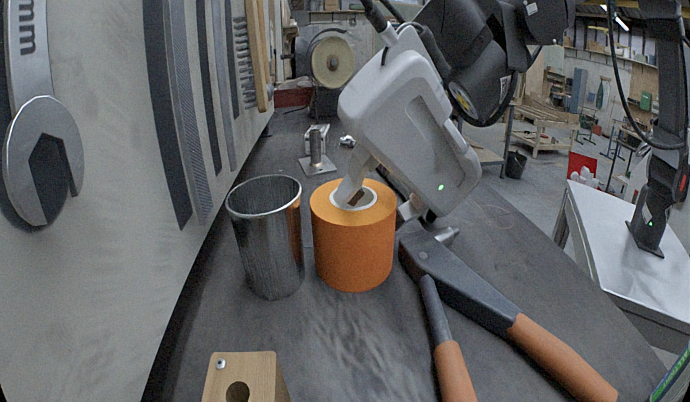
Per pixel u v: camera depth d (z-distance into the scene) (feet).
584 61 19.247
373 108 0.538
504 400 0.438
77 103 0.227
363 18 24.273
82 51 0.222
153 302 0.415
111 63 0.301
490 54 0.598
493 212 1.145
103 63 0.279
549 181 8.510
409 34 0.510
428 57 0.564
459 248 0.939
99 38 0.257
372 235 0.717
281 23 9.404
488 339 0.591
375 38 16.397
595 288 0.628
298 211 0.736
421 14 0.605
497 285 0.753
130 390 0.277
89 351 0.209
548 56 18.565
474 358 0.552
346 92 0.591
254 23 0.999
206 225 0.760
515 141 13.339
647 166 0.725
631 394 0.275
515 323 0.542
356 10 22.959
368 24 24.586
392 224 0.771
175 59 0.446
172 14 0.410
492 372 0.507
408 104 0.581
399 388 0.517
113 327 0.278
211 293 0.767
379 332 0.658
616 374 0.349
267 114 2.164
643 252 0.710
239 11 1.191
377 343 0.629
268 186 0.852
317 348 0.621
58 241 0.188
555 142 11.475
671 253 0.608
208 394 0.346
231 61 1.087
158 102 0.482
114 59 0.308
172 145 0.557
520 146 12.505
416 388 0.512
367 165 0.670
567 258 0.796
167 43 0.423
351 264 0.743
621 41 13.450
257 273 0.712
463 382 0.437
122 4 0.302
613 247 0.812
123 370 0.275
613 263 0.727
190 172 0.538
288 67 12.473
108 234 0.303
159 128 0.491
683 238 1.267
